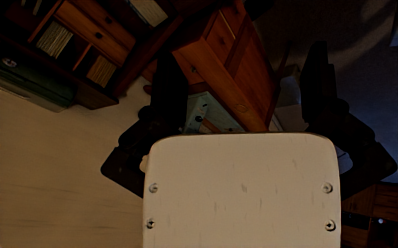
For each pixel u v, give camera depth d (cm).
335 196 7.8
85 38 51.8
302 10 100.2
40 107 60.5
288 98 157.8
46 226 66.0
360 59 118.0
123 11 53.7
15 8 52.1
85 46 54.8
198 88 80.6
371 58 115.4
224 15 64.0
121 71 59.2
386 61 114.6
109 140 78.3
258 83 89.9
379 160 9.4
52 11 45.9
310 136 8.5
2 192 56.6
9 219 58.6
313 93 9.9
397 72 119.6
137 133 10.5
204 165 8.3
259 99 93.0
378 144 9.6
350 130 9.6
